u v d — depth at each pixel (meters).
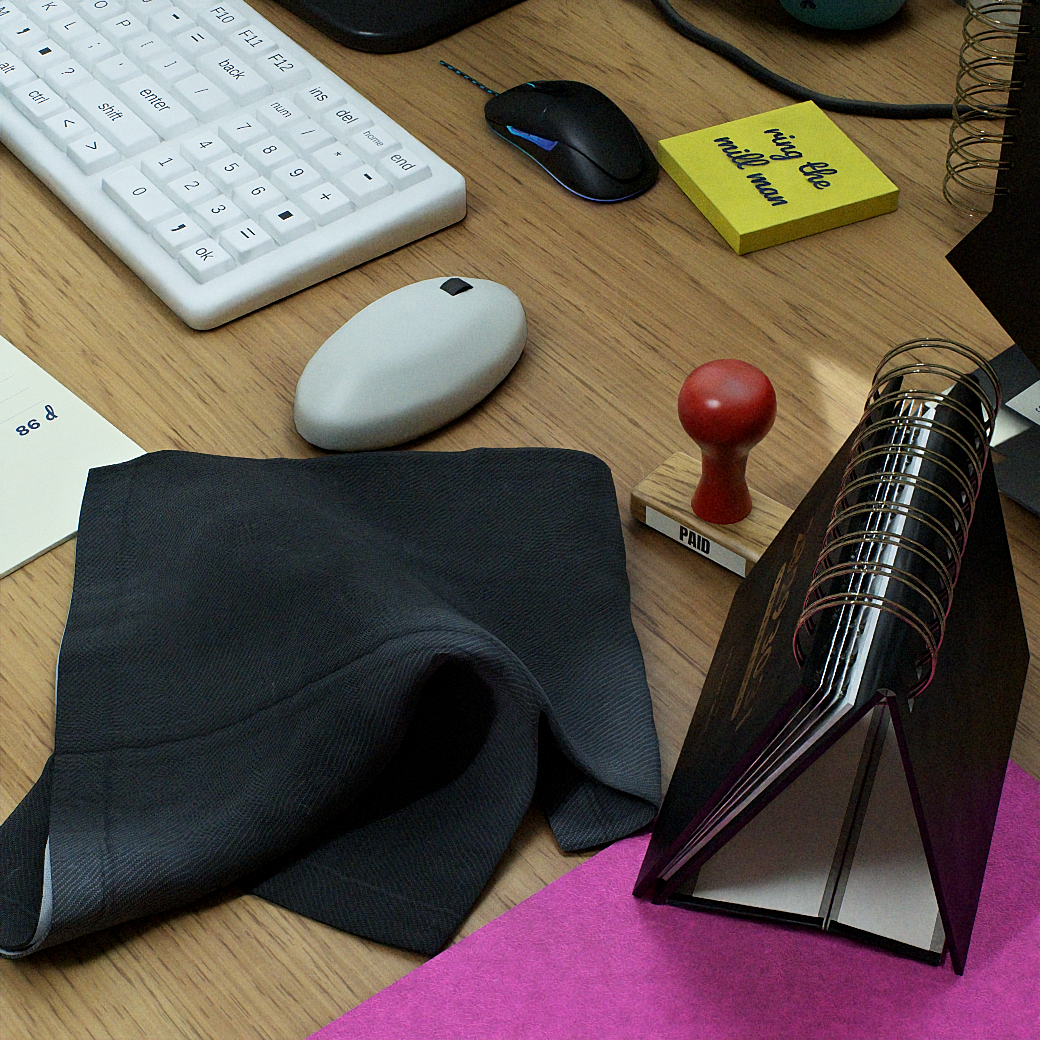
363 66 1.091
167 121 1.021
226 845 0.731
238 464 0.875
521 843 0.755
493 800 0.757
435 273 0.975
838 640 0.672
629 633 0.799
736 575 0.843
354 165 0.994
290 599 0.781
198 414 0.912
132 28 1.075
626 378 0.924
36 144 1.025
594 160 1.005
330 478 0.877
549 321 0.951
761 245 0.982
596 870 0.742
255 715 0.769
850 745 0.768
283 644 0.776
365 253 0.975
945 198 0.988
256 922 0.733
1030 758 0.778
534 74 1.084
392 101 1.069
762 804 0.686
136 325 0.953
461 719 0.776
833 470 0.762
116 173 0.996
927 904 0.724
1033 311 0.826
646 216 1.002
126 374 0.930
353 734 0.741
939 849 0.685
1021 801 0.760
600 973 0.713
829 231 0.992
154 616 0.813
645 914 0.729
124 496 0.865
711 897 0.727
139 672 0.798
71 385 0.926
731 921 0.727
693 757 0.747
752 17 1.118
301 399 0.888
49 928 0.706
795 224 0.983
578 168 1.007
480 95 1.072
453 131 1.051
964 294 0.960
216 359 0.936
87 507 0.865
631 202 1.010
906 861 0.735
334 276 0.974
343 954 0.724
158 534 0.844
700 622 0.826
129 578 0.837
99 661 0.804
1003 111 0.985
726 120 1.054
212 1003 0.711
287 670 0.770
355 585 0.773
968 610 0.722
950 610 0.701
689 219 1.000
